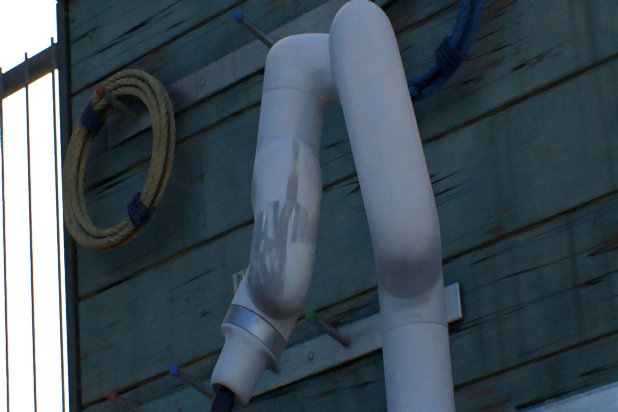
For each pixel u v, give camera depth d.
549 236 2.494
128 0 3.146
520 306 2.506
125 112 3.050
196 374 2.889
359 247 2.711
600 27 2.497
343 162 2.762
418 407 2.068
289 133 2.170
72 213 3.038
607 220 2.438
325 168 2.784
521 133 2.553
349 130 2.077
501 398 2.500
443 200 2.623
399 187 2.038
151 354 2.962
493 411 2.505
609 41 2.484
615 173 2.440
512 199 2.544
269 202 2.100
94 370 3.044
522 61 2.574
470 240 2.579
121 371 3.001
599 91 2.479
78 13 3.228
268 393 2.783
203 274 2.915
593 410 1.668
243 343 2.101
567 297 2.459
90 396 3.040
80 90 3.194
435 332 2.098
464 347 2.556
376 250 2.058
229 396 2.099
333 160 2.776
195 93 2.985
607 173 2.449
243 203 2.885
